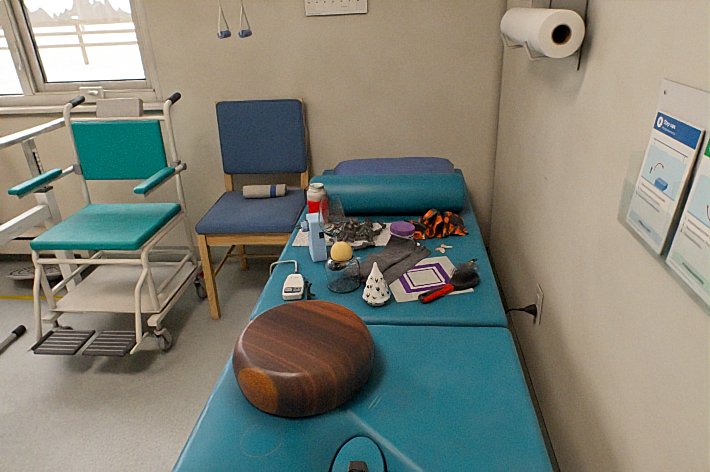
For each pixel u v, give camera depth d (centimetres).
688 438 75.7
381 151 251.1
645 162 85.8
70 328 219.8
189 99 248.8
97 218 215.3
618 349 101.1
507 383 104.8
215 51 237.7
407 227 164.2
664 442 82.8
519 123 192.5
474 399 101.1
